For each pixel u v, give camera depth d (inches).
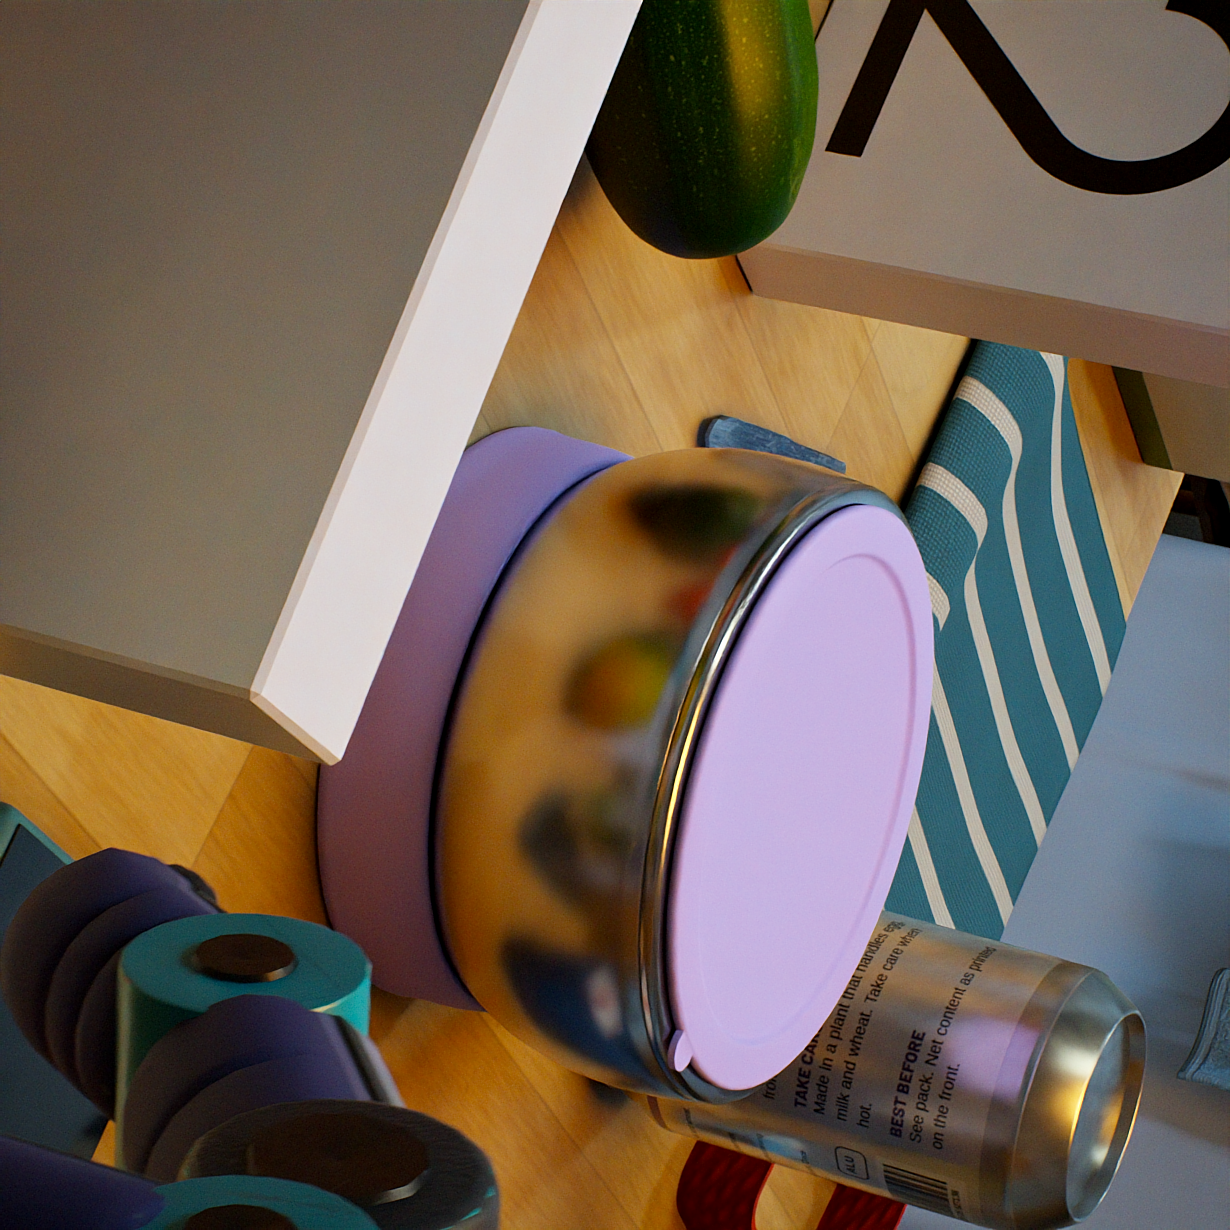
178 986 8.08
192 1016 7.97
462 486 27.02
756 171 26.58
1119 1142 32.02
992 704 40.27
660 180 26.55
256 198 16.57
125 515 16.14
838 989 28.82
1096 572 42.79
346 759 26.40
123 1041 8.16
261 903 26.21
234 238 16.52
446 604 26.31
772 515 26.06
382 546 16.28
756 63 26.17
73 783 23.51
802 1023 28.23
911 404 36.19
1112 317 29.55
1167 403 42.28
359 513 16.01
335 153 16.51
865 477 35.47
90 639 15.95
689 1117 31.97
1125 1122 32.06
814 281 31.11
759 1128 31.54
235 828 25.61
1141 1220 89.03
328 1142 7.26
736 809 26.06
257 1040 7.77
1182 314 29.23
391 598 16.47
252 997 7.99
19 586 16.19
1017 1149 30.24
